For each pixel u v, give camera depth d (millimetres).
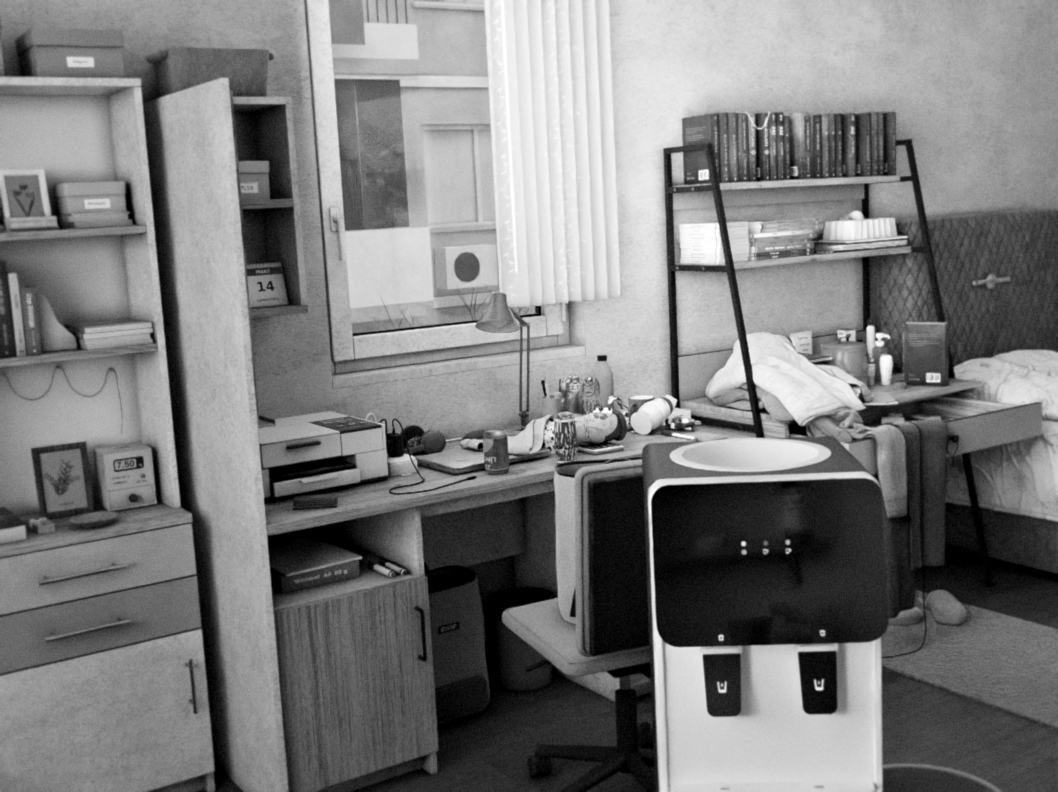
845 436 3834
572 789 2919
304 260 3537
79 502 3124
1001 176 5253
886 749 3240
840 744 1831
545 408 3908
